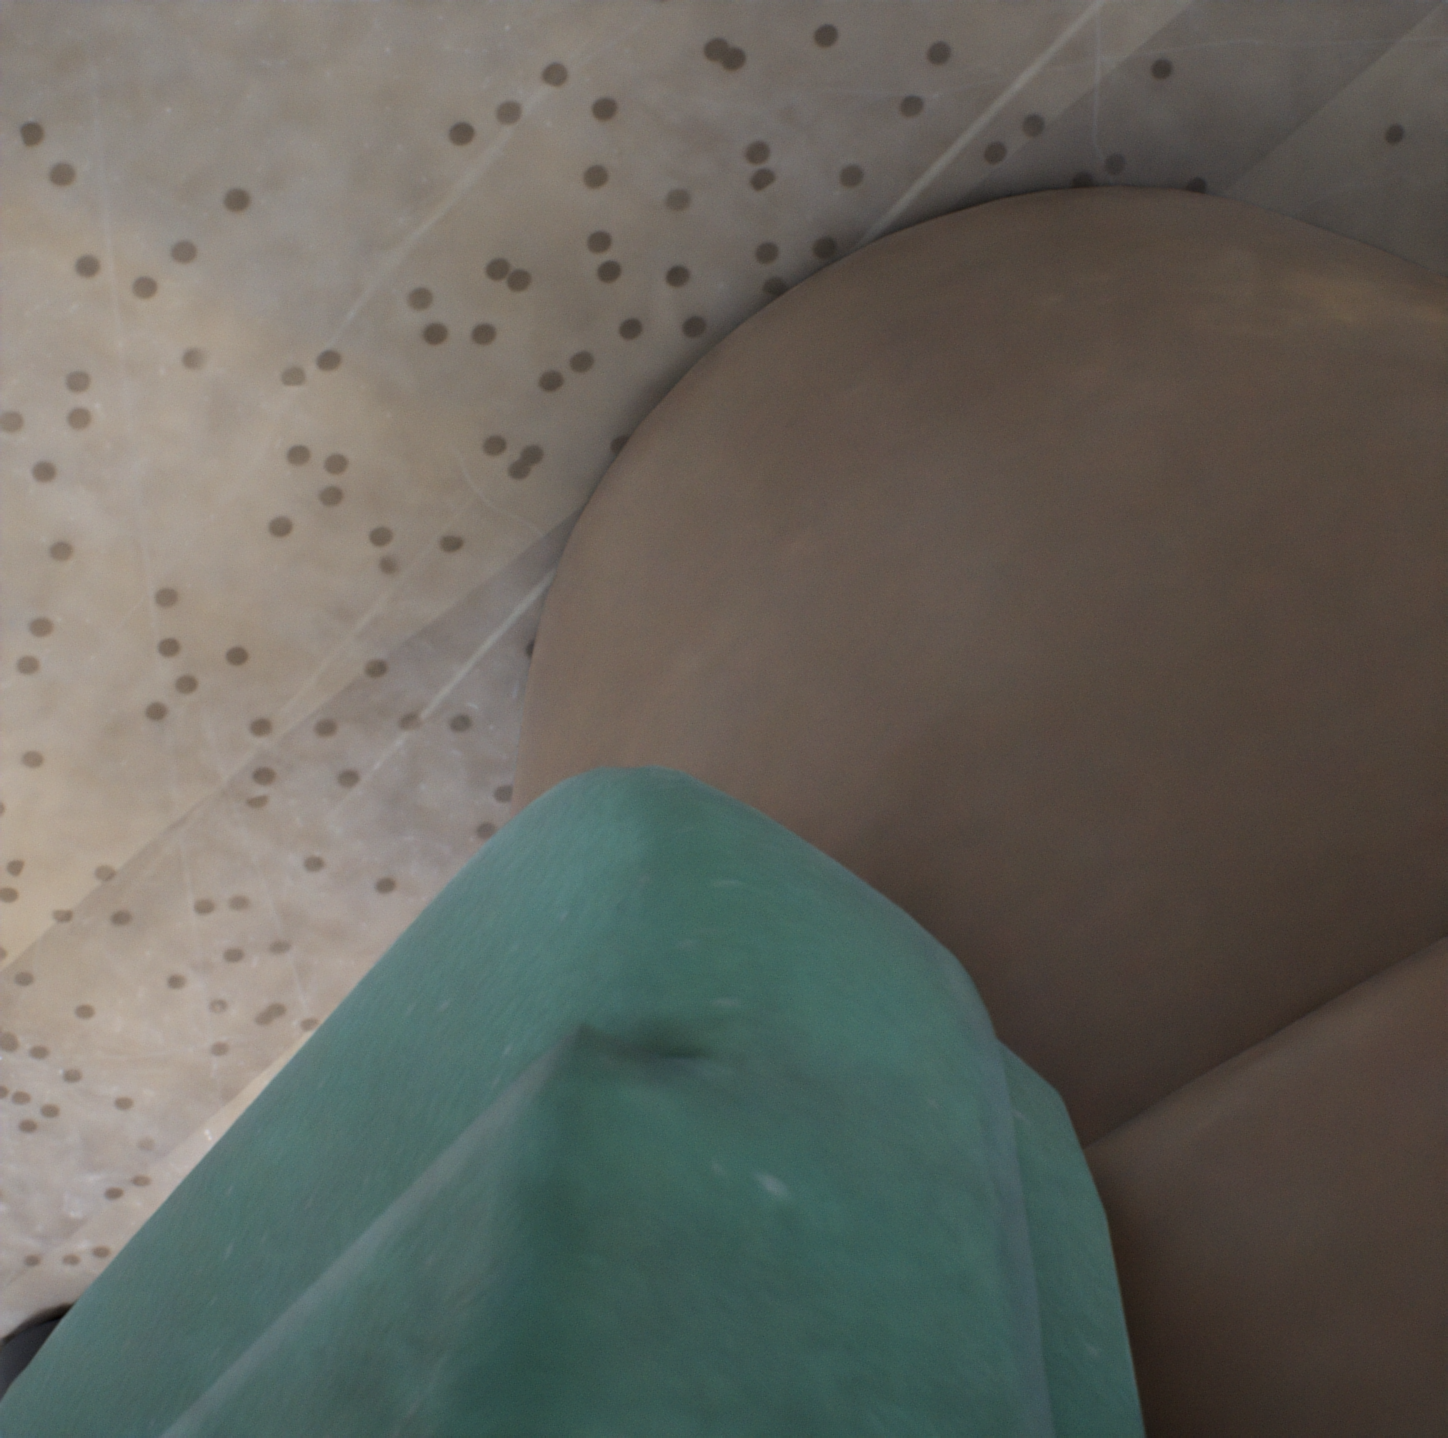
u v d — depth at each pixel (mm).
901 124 118
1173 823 66
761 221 119
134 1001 144
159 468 120
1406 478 78
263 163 110
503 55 110
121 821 135
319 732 134
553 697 111
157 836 136
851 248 122
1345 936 58
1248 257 102
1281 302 95
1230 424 84
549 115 113
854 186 119
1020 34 116
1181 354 91
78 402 116
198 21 104
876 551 89
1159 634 74
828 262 122
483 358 121
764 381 110
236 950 144
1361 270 101
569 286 119
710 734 89
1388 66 122
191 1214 54
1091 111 120
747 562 96
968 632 81
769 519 98
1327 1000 56
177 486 121
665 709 94
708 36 112
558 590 122
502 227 116
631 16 110
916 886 72
